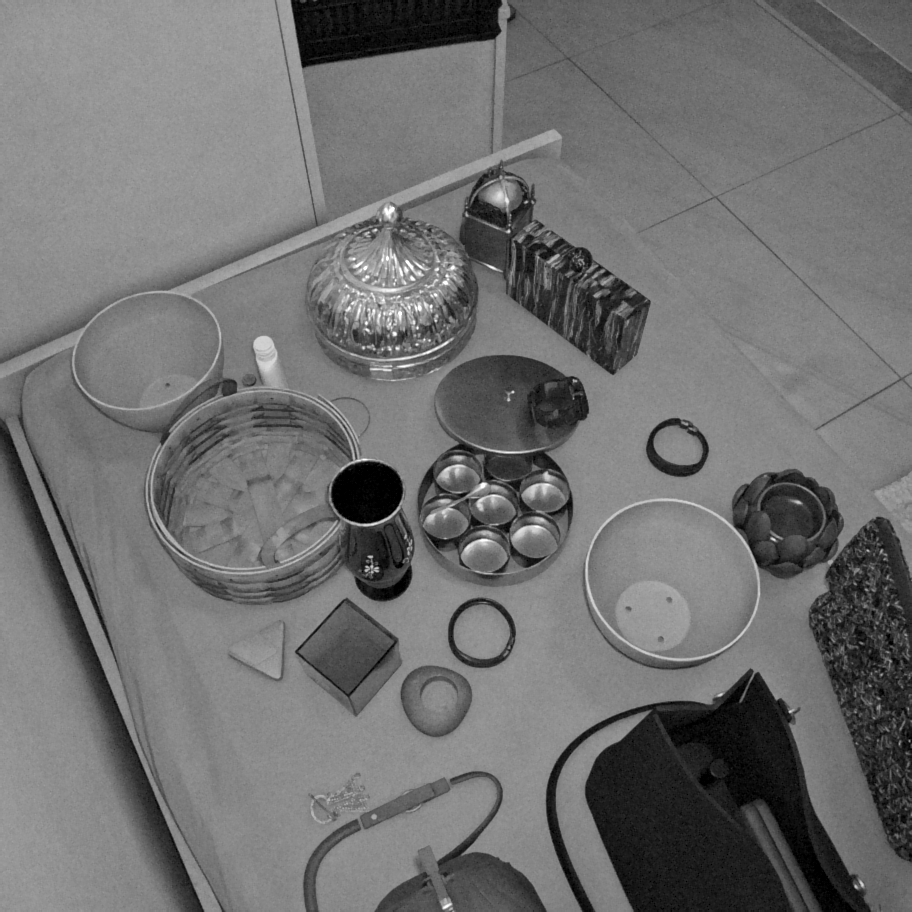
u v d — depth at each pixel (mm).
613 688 995
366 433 1166
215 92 1114
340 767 954
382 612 1042
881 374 1821
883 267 1969
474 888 742
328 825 924
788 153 2157
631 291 1137
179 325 1175
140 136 1105
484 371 1194
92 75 1012
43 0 920
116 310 1134
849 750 956
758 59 2343
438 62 1538
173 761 944
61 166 1079
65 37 963
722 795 931
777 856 805
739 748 887
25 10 918
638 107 2244
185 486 1115
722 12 2450
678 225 2034
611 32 2404
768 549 993
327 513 959
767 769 823
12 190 1067
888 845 906
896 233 2021
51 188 1094
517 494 1119
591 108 2242
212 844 907
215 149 1179
